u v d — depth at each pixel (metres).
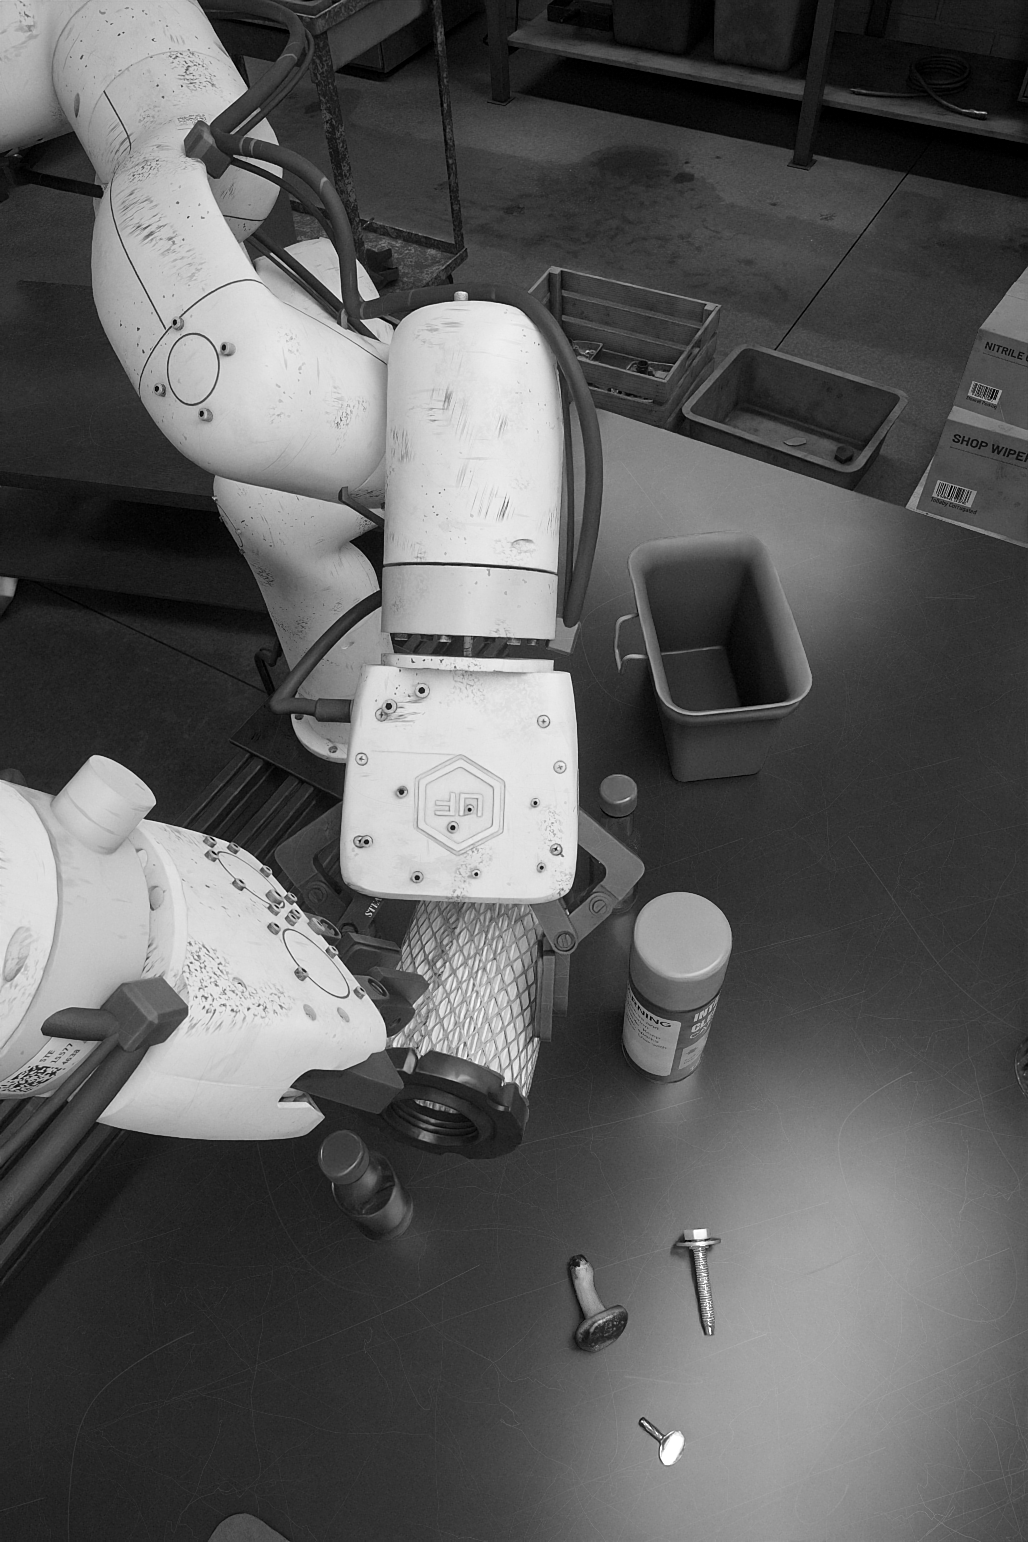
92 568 2.080
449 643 1.068
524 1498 0.653
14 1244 0.728
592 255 2.993
